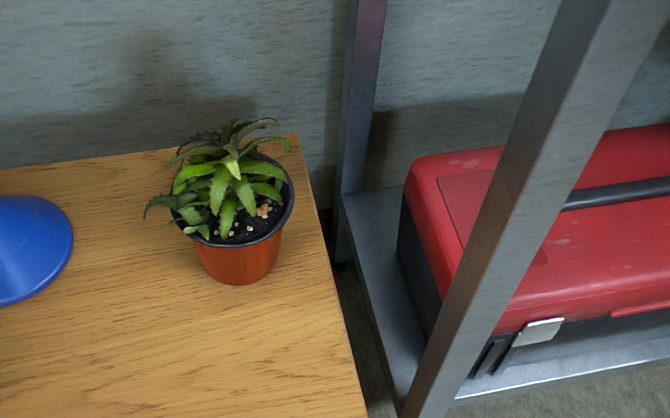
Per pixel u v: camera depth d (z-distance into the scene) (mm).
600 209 693
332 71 810
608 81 297
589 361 784
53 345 536
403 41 794
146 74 754
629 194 683
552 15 810
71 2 660
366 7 666
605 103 309
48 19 671
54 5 659
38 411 504
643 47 283
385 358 779
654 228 681
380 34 699
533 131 336
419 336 794
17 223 547
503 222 389
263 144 674
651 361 789
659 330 771
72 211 615
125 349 537
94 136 815
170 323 552
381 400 970
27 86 733
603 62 286
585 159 345
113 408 508
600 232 675
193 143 862
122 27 696
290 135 682
